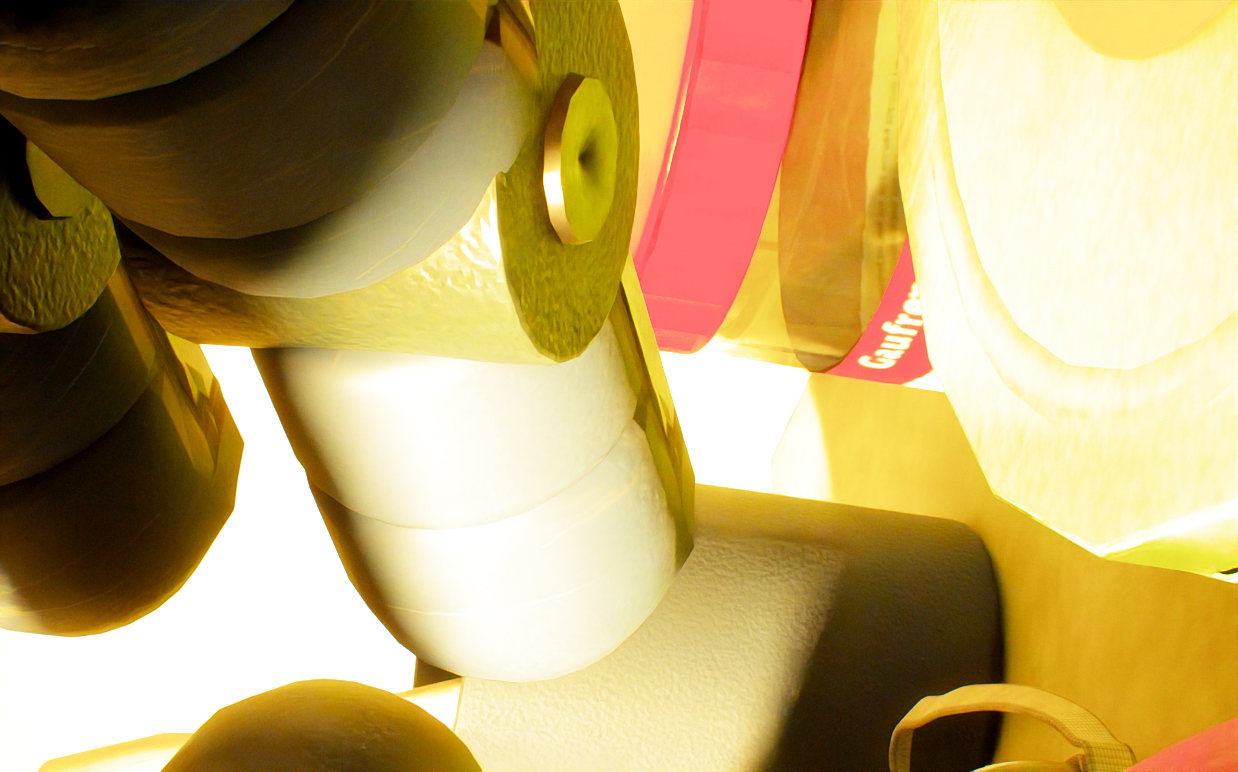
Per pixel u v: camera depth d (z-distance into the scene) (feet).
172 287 0.319
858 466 1.877
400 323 0.313
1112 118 0.759
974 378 0.841
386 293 0.310
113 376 0.360
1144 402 0.704
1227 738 0.843
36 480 0.363
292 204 0.282
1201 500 0.663
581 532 0.345
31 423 0.356
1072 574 1.463
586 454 0.339
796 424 2.050
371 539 0.347
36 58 0.254
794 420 2.057
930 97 0.924
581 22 0.319
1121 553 0.716
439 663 0.364
